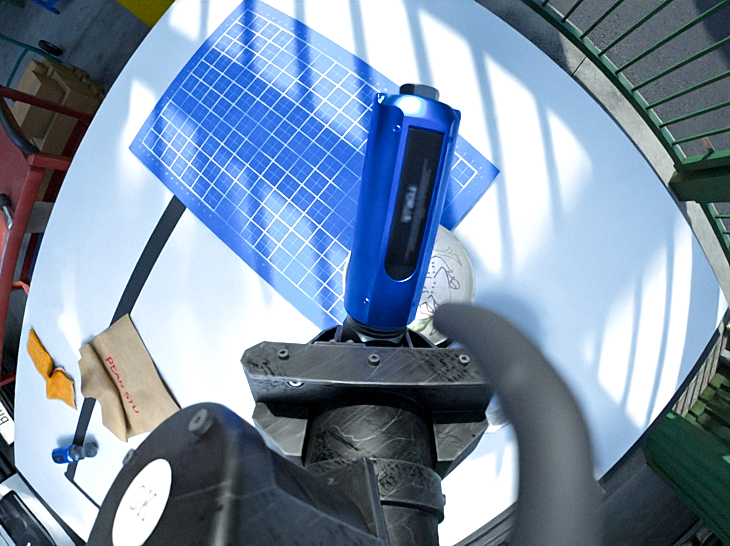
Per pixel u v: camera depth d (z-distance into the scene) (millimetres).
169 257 405
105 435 475
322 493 63
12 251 448
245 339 411
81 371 424
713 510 622
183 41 360
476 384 114
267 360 124
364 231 147
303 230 382
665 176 1086
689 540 1261
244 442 51
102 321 433
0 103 331
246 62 357
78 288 431
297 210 379
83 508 545
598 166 340
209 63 360
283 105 362
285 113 364
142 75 372
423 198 132
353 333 174
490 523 418
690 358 358
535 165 349
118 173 396
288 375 117
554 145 343
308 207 377
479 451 407
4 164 448
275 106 363
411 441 113
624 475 1316
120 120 384
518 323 378
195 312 412
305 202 377
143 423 446
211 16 352
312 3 340
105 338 429
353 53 348
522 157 349
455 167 357
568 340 375
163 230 400
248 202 383
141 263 411
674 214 333
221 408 61
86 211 410
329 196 374
